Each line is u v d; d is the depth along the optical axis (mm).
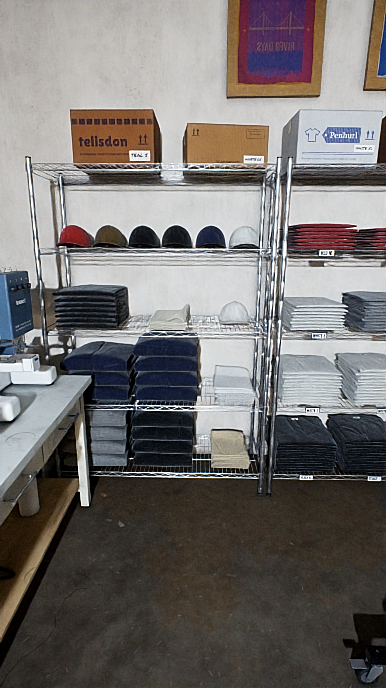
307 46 2000
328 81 2070
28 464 1349
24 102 2125
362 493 2244
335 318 1993
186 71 2071
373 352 2451
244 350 2465
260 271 2307
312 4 1952
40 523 1769
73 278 2369
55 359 2506
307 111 1775
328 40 2022
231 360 2484
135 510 2092
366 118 1791
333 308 1977
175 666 1321
